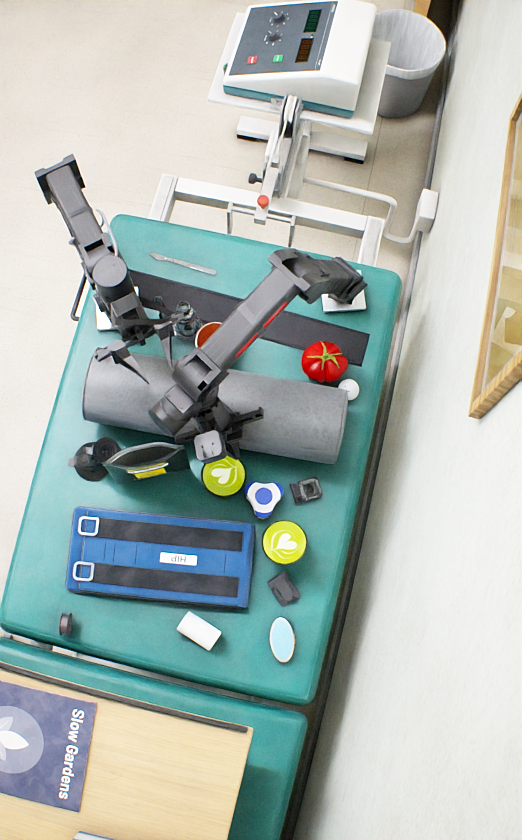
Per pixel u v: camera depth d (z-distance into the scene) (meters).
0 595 2.353
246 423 1.627
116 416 1.716
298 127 2.130
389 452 2.192
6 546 2.387
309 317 1.889
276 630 1.715
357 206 2.665
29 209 2.638
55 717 1.482
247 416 1.615
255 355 1.869
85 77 2.765
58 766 1.459
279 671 1.713
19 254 2.600
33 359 2.520
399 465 1.942
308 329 1.883
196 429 1.646
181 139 2.709
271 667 1.715
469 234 1.634
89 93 2.749
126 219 1.941
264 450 1.734
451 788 0.847
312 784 2.035
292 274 1.455
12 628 1.723
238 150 2.703
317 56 1.996
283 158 2.049
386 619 1.594
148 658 1.713
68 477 1.796
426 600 1.265
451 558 1.166
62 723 1.479
